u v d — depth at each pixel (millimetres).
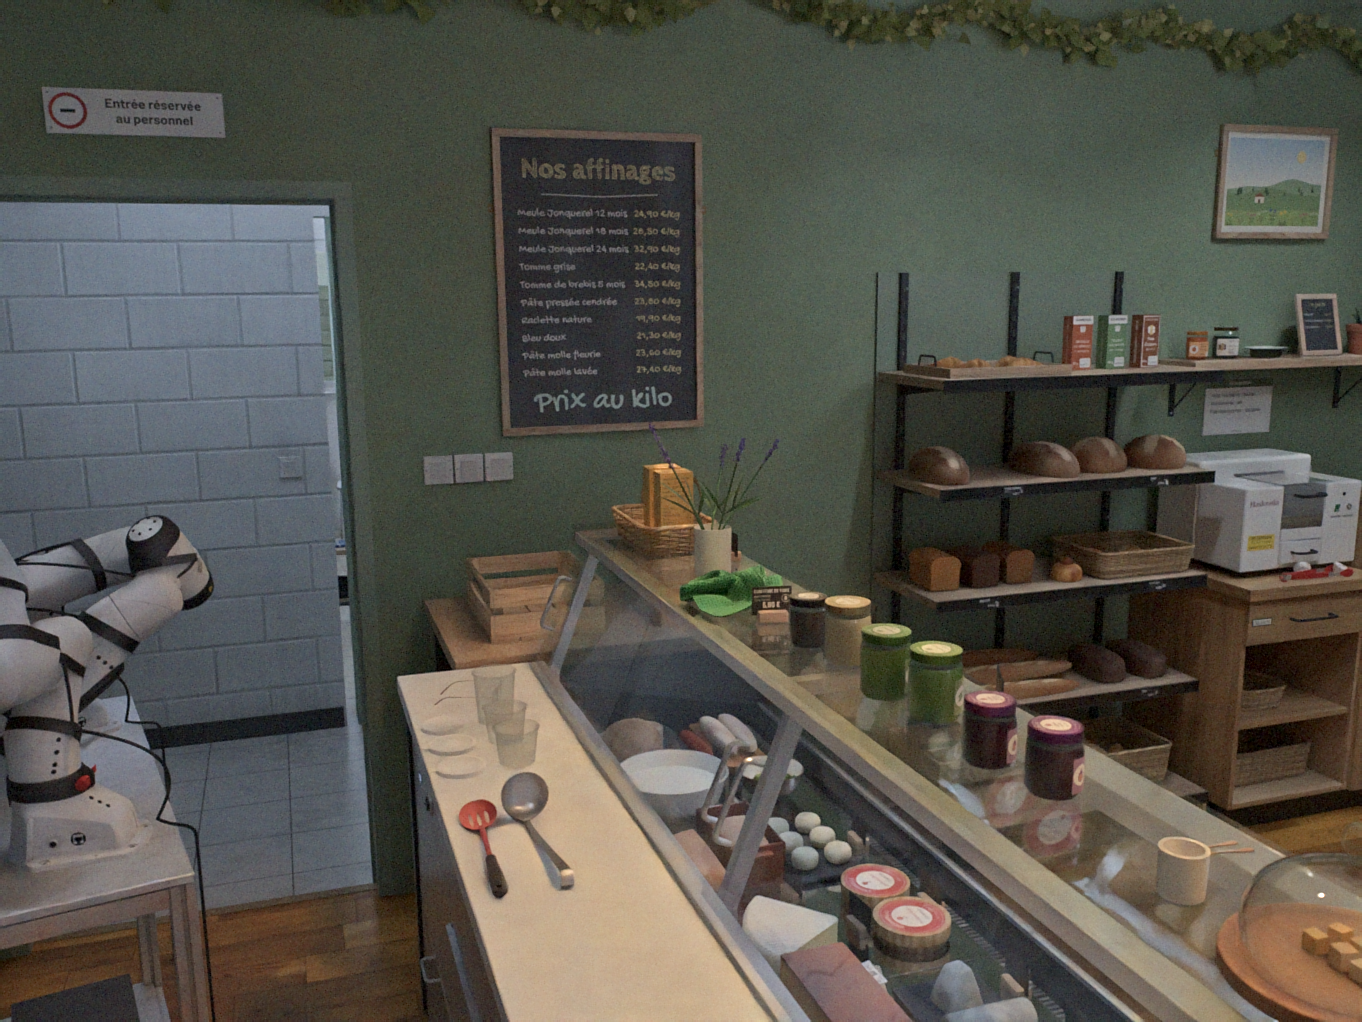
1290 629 3858
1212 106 4066
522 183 3374
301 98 3162
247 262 4620
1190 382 3719
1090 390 4104
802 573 3891
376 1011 3056
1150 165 4030
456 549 3513
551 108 3371
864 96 3661
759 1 3504
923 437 3930
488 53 3291
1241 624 3825
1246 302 4259
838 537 3909
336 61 3172
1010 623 4174
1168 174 4059
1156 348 3875
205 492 4723
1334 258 4349
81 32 2976
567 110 3386
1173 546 3994
